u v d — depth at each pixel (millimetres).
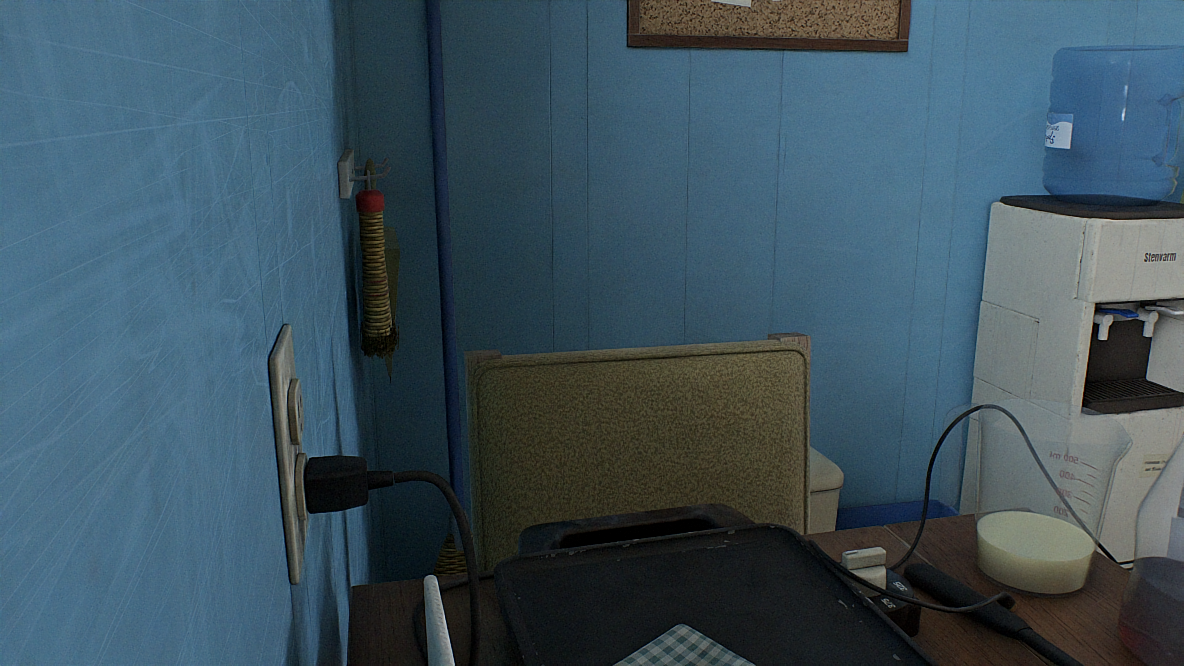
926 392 2008
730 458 932
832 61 1777
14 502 127
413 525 1809
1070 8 1866
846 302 1909
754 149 1783
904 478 2050
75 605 148
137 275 199
